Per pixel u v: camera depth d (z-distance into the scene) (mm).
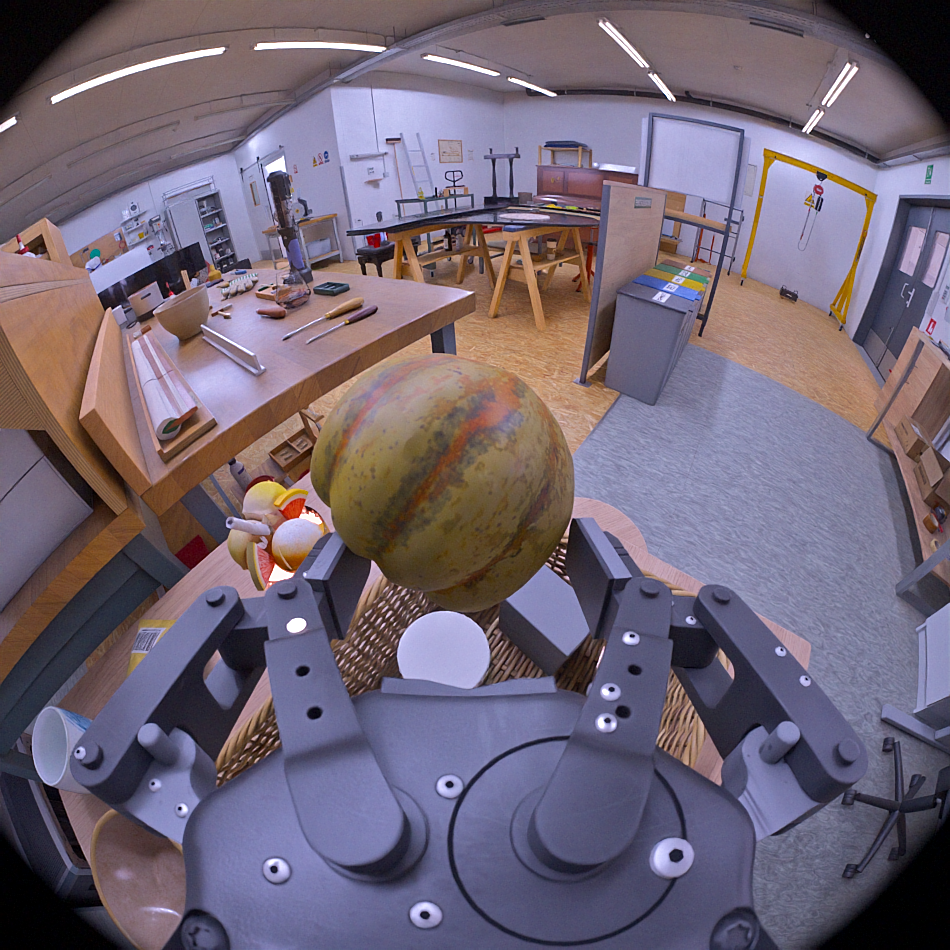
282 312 670
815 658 769
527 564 101
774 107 2014
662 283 1624
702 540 1179
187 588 358
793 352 2362
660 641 54
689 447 1533
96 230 3247
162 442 378
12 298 136
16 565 199
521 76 3479
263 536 296
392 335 568
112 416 306
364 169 3846
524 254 2075
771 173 2948
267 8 832
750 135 2736
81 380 330
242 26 941
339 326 591
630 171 4471
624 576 82
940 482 749
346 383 2055
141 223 3859
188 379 529
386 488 82
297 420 1829
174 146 3045
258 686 283
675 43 1479
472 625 234
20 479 197
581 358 2130
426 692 54
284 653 51
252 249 6275
